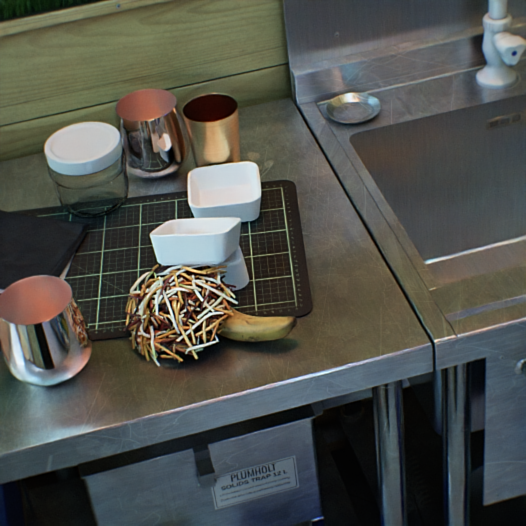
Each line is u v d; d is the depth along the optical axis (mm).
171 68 1837
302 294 1505
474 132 1871
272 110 1868
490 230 1993
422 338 1423
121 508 1734
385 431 1526
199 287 1444
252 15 1819
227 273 1511
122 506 1732
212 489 1759
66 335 1368
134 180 1752
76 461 1378
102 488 1700
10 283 1569
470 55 1905
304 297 1500
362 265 1543
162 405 1379
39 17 1721
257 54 1860
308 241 1595
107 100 1841
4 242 1643
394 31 1874
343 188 1697
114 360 1448
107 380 1422
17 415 1390
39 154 1835
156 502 1745
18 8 1712
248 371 1409
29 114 1821
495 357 1468
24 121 1829
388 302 1481
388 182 1884
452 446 1578
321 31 1842
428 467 2169
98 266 1593
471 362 1505
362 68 1868
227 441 1709
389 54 1866
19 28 1723
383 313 1466
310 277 1535
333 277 1530
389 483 1587
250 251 1585
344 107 1867
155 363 1436
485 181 1931
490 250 2001
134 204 1698
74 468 2251
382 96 1885
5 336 1367
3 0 1714
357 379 1417
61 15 1728
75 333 1379
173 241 1445
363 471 2179
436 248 1985
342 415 2275
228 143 1670
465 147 1883
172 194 1708
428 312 1459
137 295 1482
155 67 1829
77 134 1662
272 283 1528
